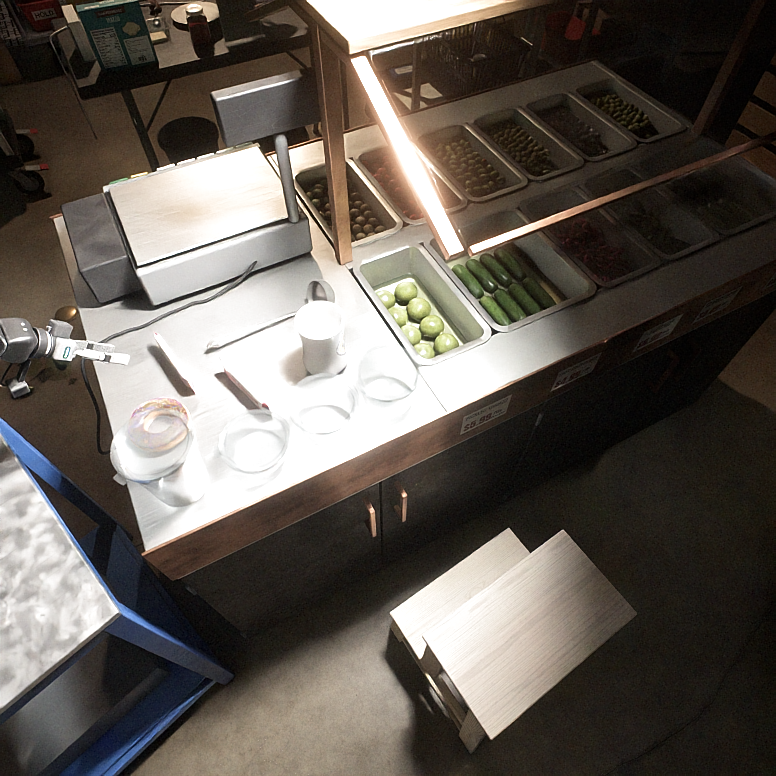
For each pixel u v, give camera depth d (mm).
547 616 1136
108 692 1278
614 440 1764
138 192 1166
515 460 1418
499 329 1099
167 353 1018
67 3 3160
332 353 987
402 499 1120
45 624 843
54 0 3112
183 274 1096
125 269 1095
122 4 1792
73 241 1099
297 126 971
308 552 1201
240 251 1120
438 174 1387
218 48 2023
